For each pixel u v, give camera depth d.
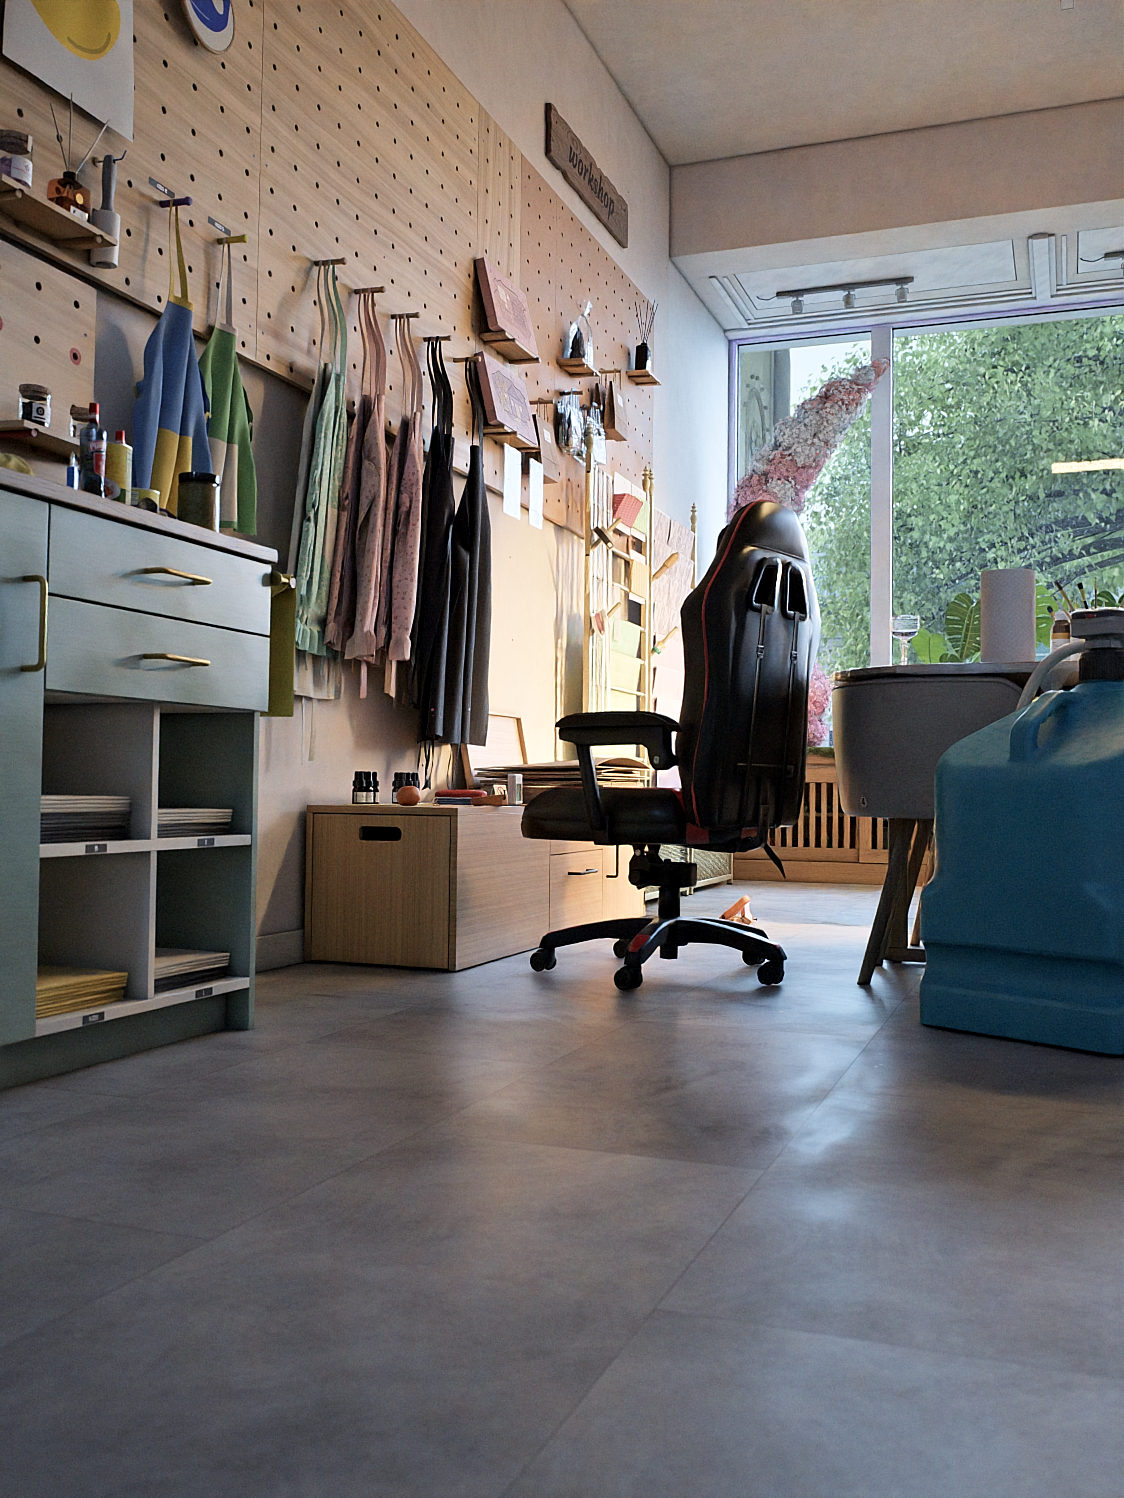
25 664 1.932
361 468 3.580
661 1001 2.886
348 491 3.479
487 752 4.492
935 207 6.198
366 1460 0.908
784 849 6.706
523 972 3.312
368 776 3.524
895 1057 2.306
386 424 3.814
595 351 5.496
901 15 5.326
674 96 5.980
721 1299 1.203
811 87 5.887
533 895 3.770
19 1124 1.786
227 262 3.093
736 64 5.707
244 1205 1.456
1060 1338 1.123
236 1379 1.029
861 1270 1.280
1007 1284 1.246
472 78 4.455
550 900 3.893
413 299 3.971
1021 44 5.521
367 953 3.380
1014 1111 1.924
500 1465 0.903
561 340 5.131
